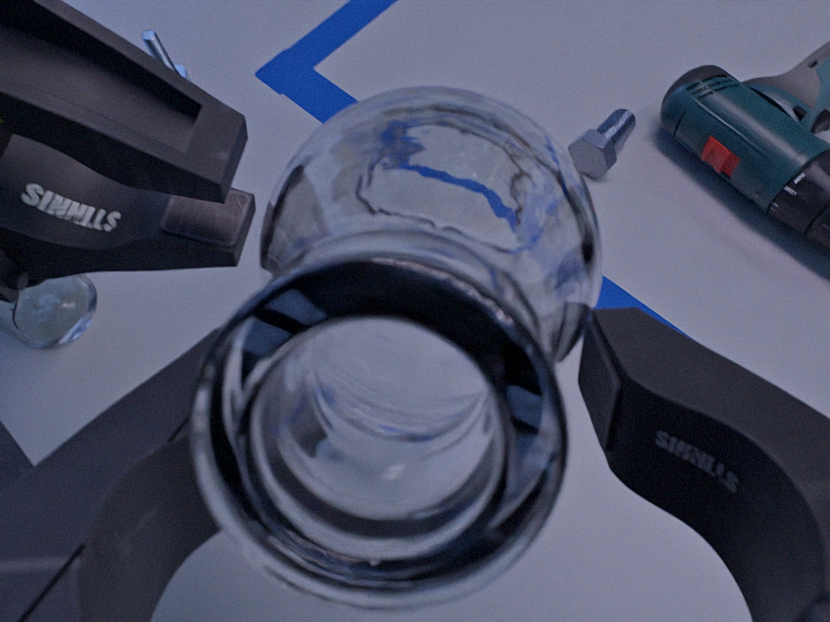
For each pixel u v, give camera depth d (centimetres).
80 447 9.0
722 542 9.7
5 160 16.9
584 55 50.2
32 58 13.0
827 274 40.6
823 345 38.7
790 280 40.6
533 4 53.0
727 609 33.3
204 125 13.6
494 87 49.7
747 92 41.0
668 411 9.6
